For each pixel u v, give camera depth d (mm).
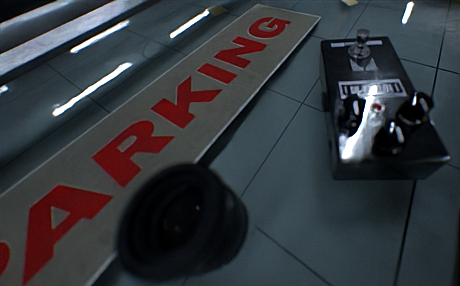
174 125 165
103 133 165
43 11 362
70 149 157
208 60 219
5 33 328
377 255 114
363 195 134
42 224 122
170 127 164
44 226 121
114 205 127
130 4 350
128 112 178
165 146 152
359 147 111
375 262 112
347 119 117
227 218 76
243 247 103
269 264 116
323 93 145
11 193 137
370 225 123
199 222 69
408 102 111
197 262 62
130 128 165
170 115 171
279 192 141
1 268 109
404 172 117
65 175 143
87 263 108
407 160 105
